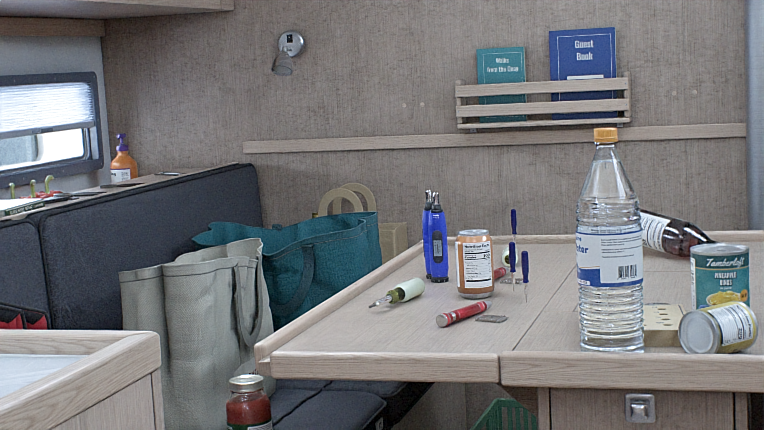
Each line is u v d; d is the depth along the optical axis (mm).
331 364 1732
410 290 2151
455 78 3224
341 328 1974
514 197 3223
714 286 1818
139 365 1027
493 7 3171
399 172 3302
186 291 2224
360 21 3276
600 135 1644
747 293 1831
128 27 3468
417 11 3228
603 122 3074
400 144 3282
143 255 2718
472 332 1891
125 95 3500
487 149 3226
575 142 3151
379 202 3330
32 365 1046
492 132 3209
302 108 3355
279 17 3338
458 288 2164
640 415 1657
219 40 3396
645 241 2481
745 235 2597
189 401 2249
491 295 2172
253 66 3379
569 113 3112
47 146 3446
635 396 1676
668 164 3101
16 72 3094
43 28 3181
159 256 2787
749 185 2964
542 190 3200
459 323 1960
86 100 3379
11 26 3043
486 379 1671
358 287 2255
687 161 3087
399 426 2701
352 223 2859
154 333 1057
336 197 3192
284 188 3402
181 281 2223
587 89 3065
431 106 3253
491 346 1793
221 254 2625
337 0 3286
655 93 3086
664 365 1600
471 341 1831
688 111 3069
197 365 2239
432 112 3254
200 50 3416
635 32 3080
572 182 3175
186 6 3079
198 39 3414
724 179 3067
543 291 2181
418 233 3311
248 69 3384
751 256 2418
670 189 3108
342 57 3303
